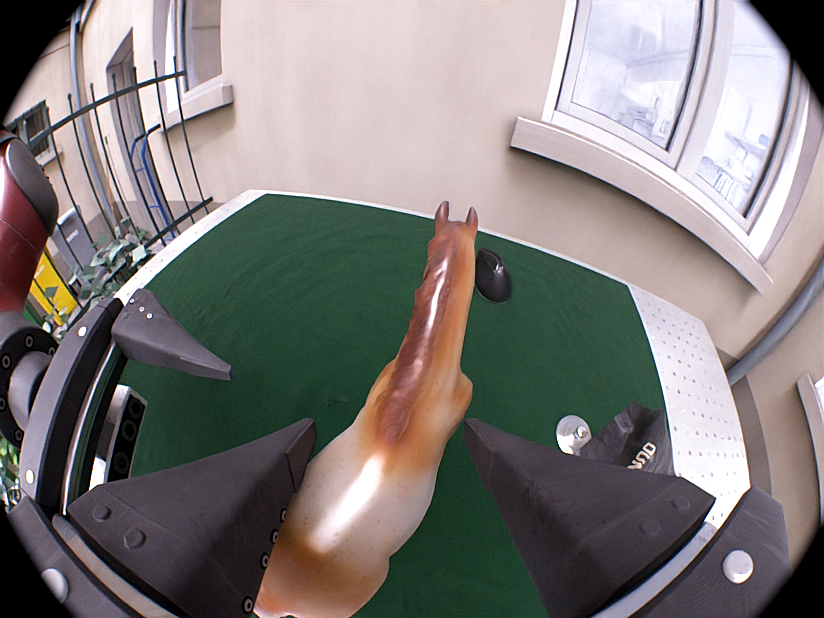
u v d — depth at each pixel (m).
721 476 0.204
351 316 0.431
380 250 0.566
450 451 0.297
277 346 0.375
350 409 0.321
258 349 0.366
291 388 0.331
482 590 0.174
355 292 0.470
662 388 0.369
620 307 0.526
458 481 0.270
